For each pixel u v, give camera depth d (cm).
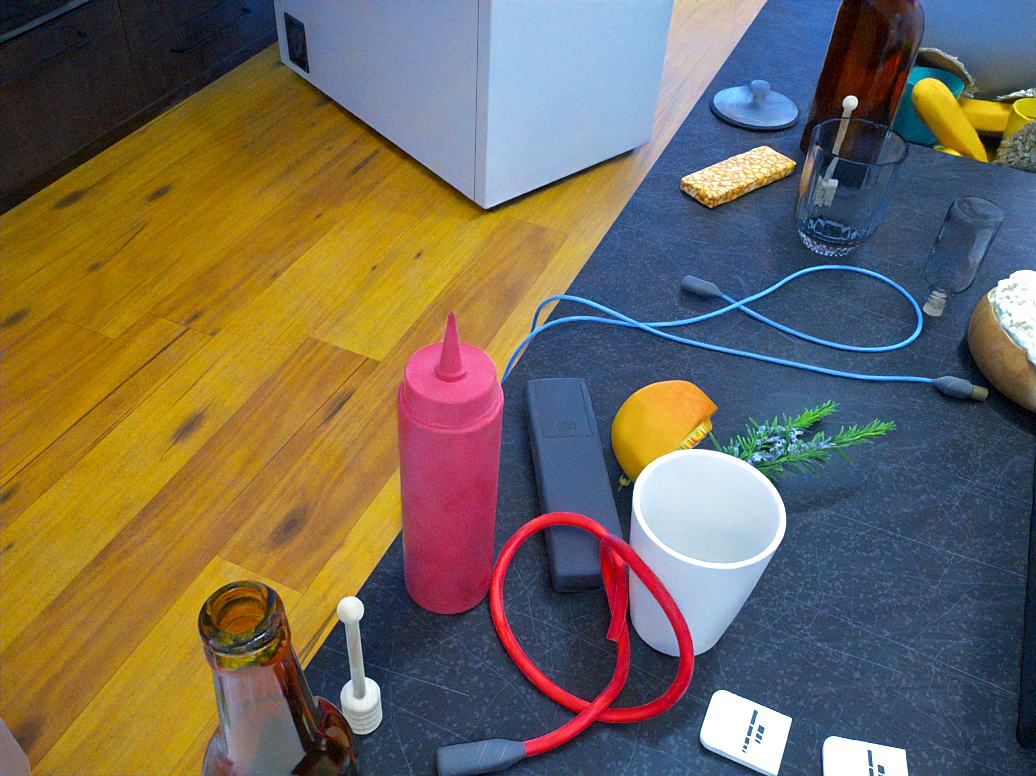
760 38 118.1
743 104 102.9
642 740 50.9
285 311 210.8
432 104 236.3
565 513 57.6
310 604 156.7
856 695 53.5
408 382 45.2
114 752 137.2
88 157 251.1
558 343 74.1
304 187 247.5
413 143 251.3
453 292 218.8
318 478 176.4
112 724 140.2
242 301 212.6
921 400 71.5
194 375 194.6
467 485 48.1
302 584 159.5
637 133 261.2
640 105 255.1
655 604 51.1
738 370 72.9
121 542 163.8
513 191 241.1
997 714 53.1
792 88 108.5
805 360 74.2
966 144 138.4
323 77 274.6
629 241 84.7
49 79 223.3
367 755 49.5
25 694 142.9
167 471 175.8
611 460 65.5
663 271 81.7
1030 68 147.4
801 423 67.4
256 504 171.2
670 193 90.9
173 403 188.5
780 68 112.1
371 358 201.0
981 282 82.9
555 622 55.9
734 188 89.4
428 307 214.4
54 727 139.4
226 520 168.3
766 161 93.3
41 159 228.7
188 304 210.8
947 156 98.8
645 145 272.6
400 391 46.9
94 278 215.8
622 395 70.2
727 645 55.4
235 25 277.8
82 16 226.3
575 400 66.2
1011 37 145.9
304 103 280.3
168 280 216.6
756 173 91.5
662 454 58.9
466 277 223.1
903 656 55.4
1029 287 71.6
